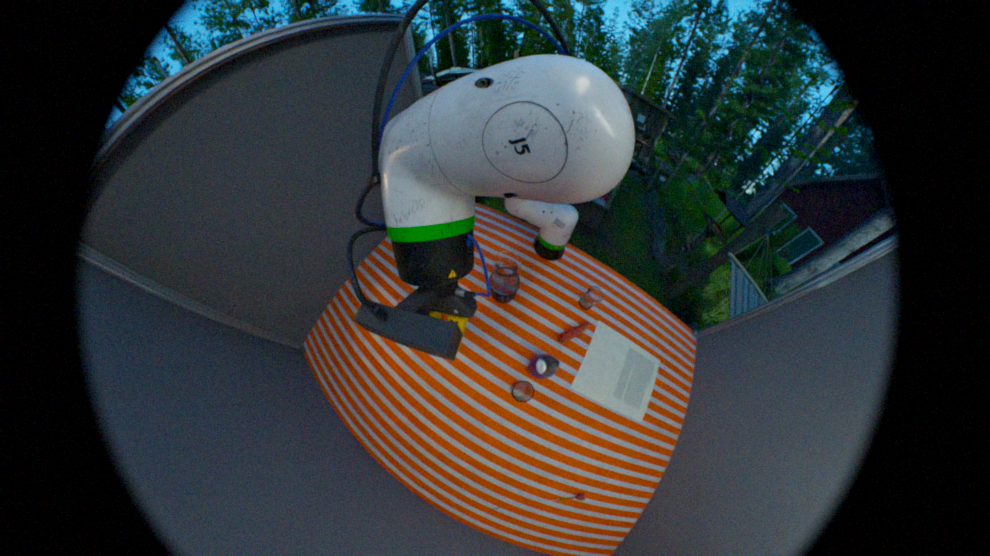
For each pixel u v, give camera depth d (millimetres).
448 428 466
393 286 718
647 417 407
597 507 251
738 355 219
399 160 104
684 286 1187
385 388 523
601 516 221
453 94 58
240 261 213
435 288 204
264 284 329
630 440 377
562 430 446
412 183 118
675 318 589
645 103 2107
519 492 338
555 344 592
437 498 322
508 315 649
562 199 85
